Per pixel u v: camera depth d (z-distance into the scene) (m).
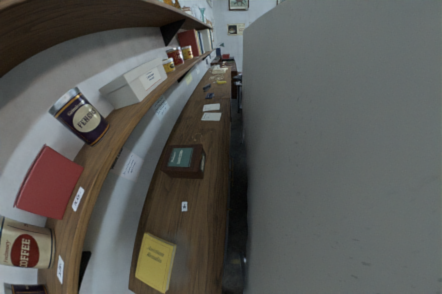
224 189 0.476
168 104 0.707
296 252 0.084
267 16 0.135
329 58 0.051
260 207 0.273
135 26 0.261
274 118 0.201
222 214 0.409
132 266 0.250
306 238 0.075
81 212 0.081
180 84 0.851
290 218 0.114
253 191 0.411
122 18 0.149
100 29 0.131
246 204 1.176
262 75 0.255
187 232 0.369
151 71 0.292
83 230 0.073
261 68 0.253
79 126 0.127
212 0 1.441
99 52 0.178
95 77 0.199
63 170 0.088
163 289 0.194
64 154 0.134
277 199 0.167
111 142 0.171
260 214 0.261
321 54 0.058
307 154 0.099
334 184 0.056
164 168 0.448
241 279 0.663
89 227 0.165
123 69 0.305
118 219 0.289
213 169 0.544
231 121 1.915
